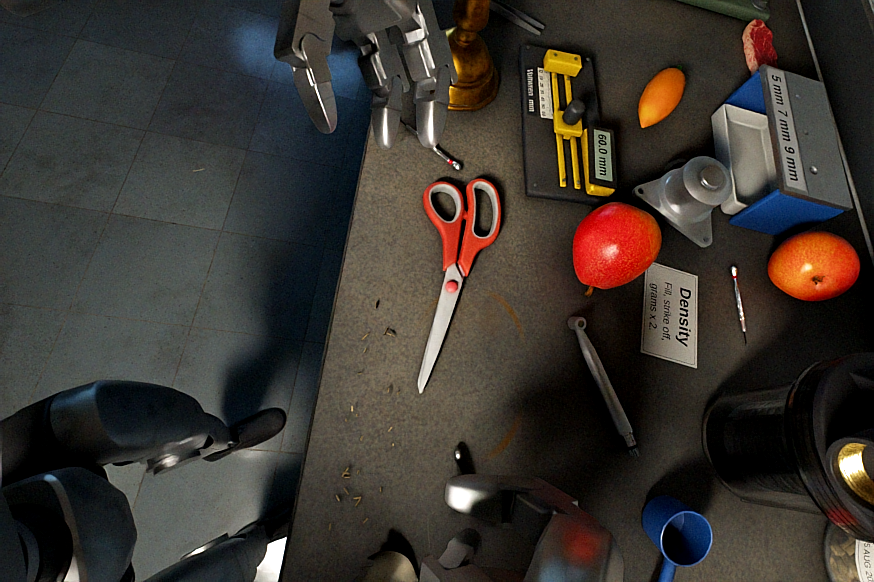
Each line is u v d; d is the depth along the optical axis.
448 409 0.344
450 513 0.319
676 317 0.419
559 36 0.522
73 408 0.453
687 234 0.419
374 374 0.341
